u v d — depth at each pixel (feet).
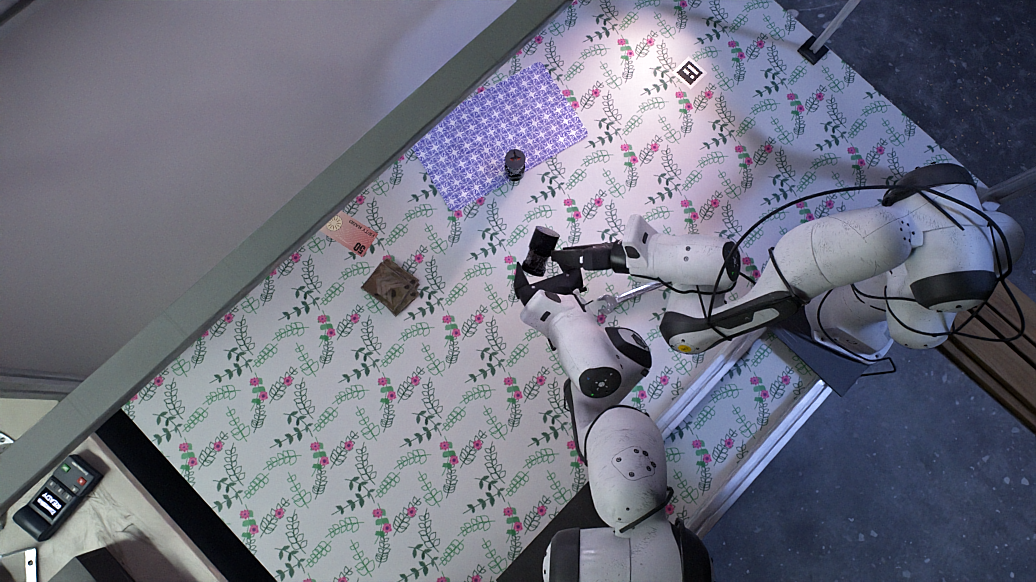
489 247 5.332
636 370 3.667
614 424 3.044
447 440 5.036
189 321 1.959
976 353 8.053
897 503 7.924
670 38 5.749
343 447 4.994
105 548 4.641
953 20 9.187
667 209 5.455
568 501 4.989
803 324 5.165
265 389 5.050
